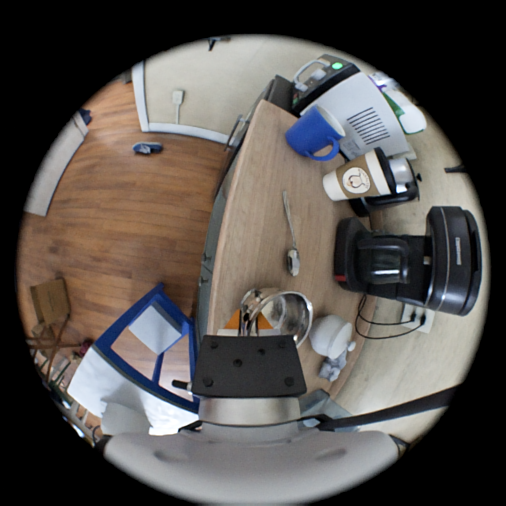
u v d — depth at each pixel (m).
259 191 0.174
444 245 0.057
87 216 0.484
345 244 0.229
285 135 0.177
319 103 0.141
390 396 0.179
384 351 0.285
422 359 0.139
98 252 0.586
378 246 0.154
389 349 0.270
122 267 0.698
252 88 0.322
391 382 0.207
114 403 0.116
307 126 0.131
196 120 0.589
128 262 0.718
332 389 0.384
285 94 0.189
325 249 0.245
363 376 0.320
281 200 0.191
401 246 0.120
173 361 0.905
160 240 0.811
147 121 0.435
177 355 0.920
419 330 0.176
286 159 0.188
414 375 0.139
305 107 0.171
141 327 0.594
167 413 0.186
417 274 0.165
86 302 0.539
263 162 0.171
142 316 0.596
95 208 0.514
